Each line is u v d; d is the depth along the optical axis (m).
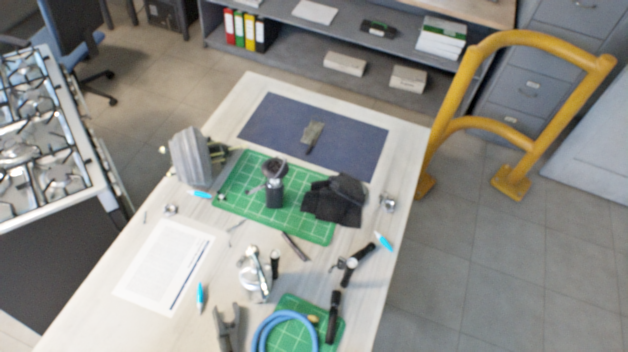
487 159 2.944
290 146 1.663
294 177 1.566
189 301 1.245
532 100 2.688
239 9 3.177
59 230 1.490
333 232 1.434
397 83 3.178
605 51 2.862
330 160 1.635
